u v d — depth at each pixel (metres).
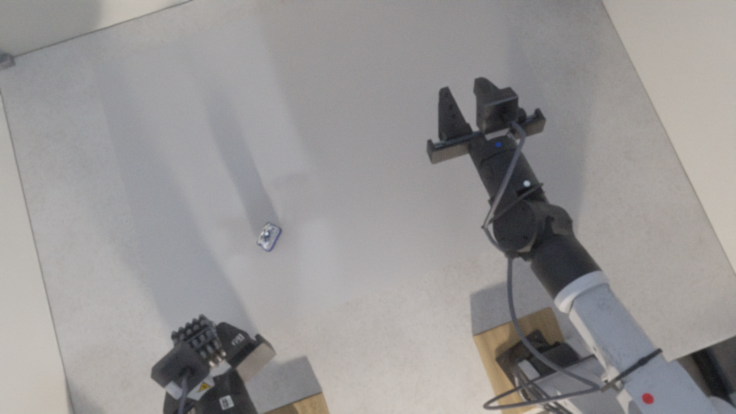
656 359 0.453
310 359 0.863
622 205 0.914
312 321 0.875
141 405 0.848
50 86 0.958
